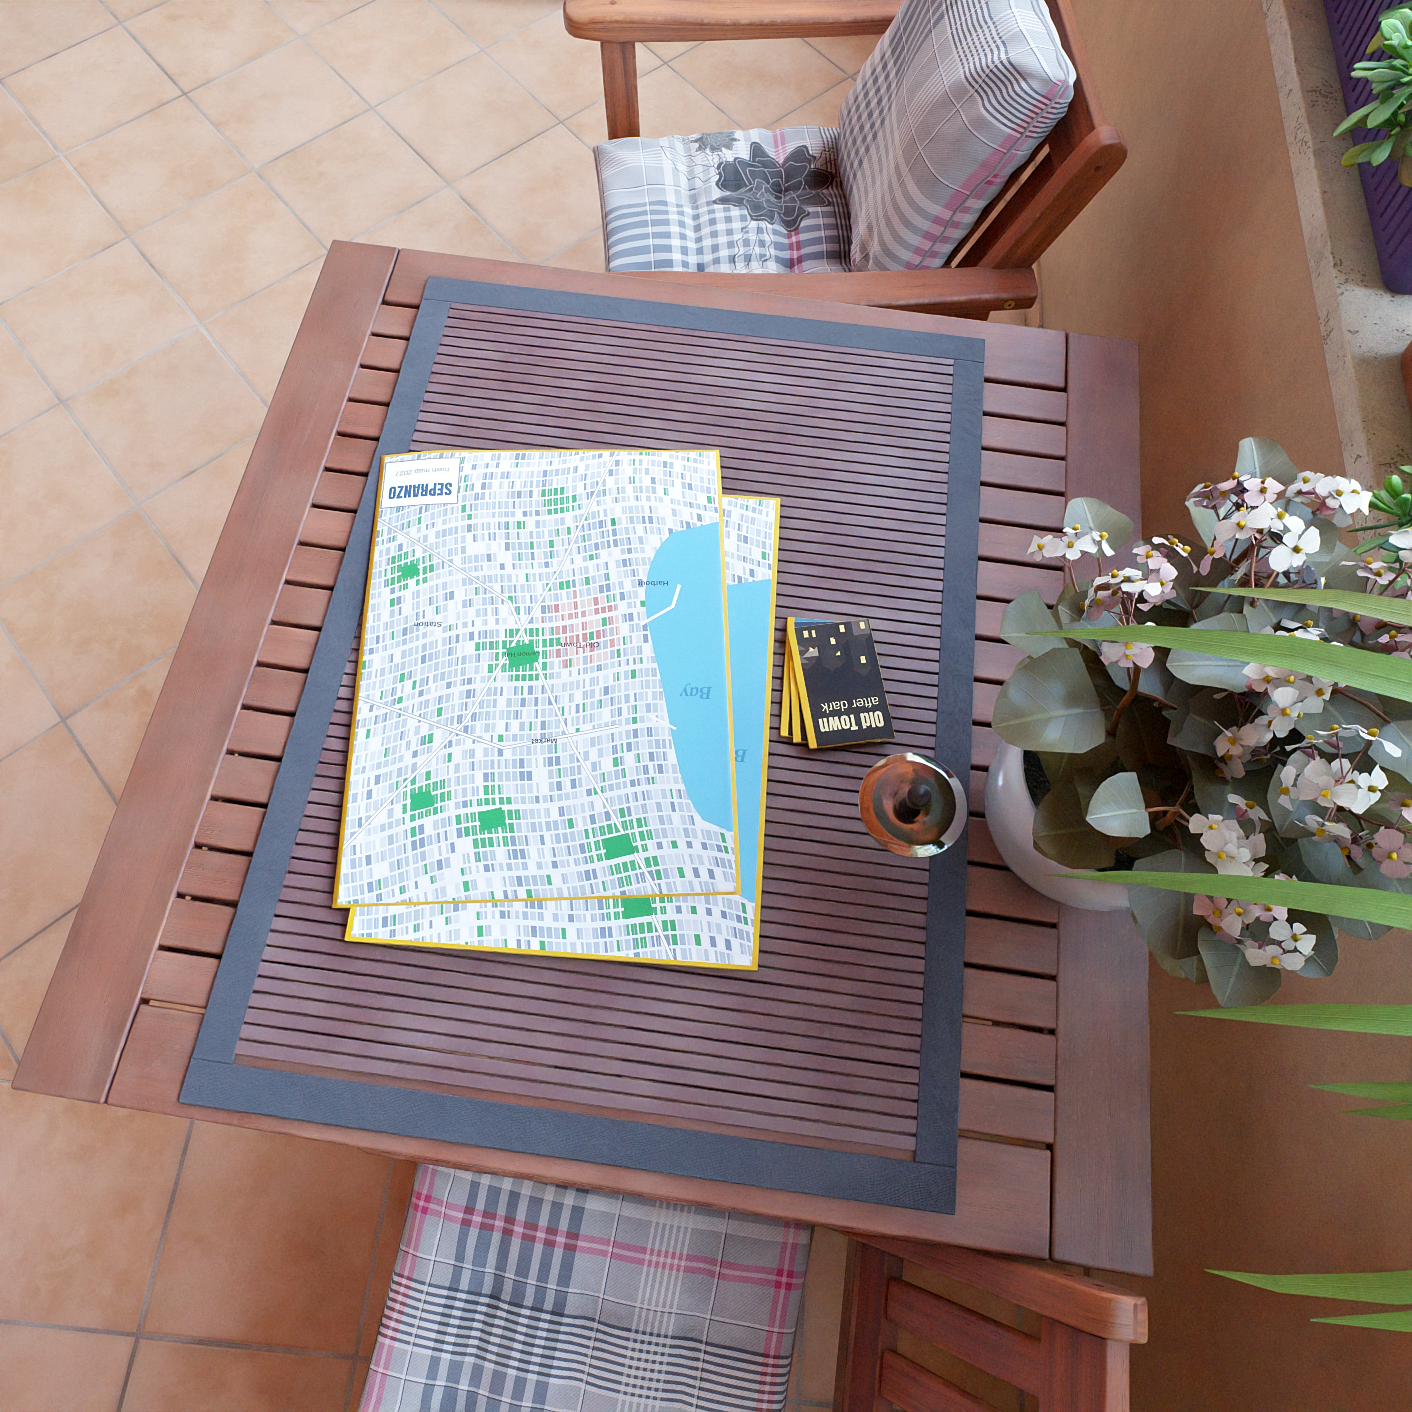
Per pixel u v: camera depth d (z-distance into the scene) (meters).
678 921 0.873
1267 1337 0.949
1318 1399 0.868
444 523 1.018
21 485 1.906
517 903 0.877
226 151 2.236
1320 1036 0.909
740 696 0.952
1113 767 0.655
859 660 0.965
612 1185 0.807
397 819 0.903
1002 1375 0.790
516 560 1.004
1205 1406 1.047
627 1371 0.971
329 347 1.116
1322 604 0.396
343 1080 0.831
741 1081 0.834
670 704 0.948
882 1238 0.953
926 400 1.097
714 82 2.338
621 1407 0.958
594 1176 0.809
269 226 2.155
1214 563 0.623
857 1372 0.952
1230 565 0.627
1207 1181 1.082
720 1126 0.824
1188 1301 1.100
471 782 0.917
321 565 1.015
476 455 1.051
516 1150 0.812
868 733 0.937
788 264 1.503
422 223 2.164
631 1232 1.022
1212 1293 1.053
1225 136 1.255
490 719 0.940
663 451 1.063
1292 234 1.076
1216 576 0.621
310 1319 1.405
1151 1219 0.804
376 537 1.017
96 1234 1.441
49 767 1.700
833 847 0.909
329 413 1.083
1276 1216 0.952
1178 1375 1.108
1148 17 1.555
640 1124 0.820
